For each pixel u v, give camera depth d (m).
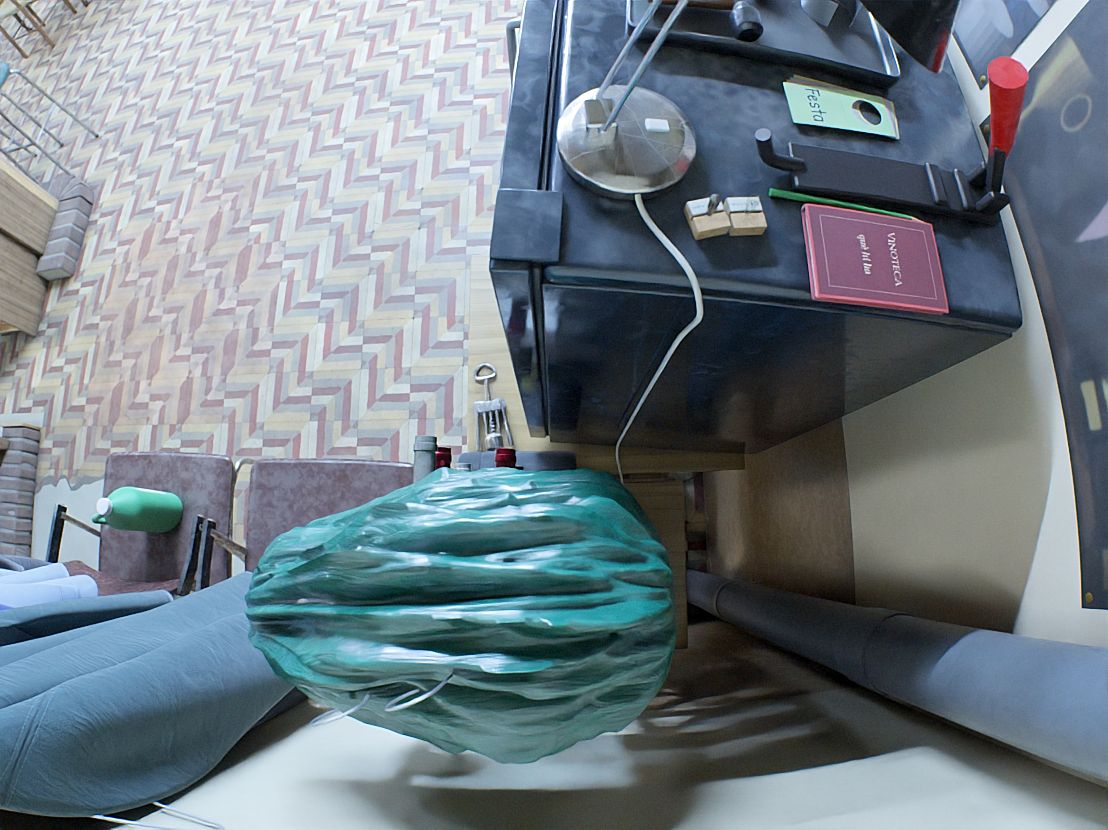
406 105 2.371
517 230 0.446
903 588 0.752
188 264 2.223
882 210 0.450
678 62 0.494
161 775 0.447
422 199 2.252
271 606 0.483
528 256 0.441
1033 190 0.460
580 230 0.453
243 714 0.605
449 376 2.084
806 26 0.505
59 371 2.133
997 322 0.437
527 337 0.600
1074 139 0.385
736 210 0.440
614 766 0.633
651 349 0.608
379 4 2.548
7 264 1.943
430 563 0.424
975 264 0.444
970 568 0.599
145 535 1.511
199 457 1.556
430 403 2.063
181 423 2.065
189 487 1.539
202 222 2.269
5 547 1.845
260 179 2.307
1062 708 0.310
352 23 2.520
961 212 0.445
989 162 0.401
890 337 0.503
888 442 0.811
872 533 0.855
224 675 0.590
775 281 0.442
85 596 0.937
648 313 0.511
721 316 0.502
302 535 0.537
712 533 1.861
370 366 2.098
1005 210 0.512
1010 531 0.529
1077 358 0.426
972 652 0.457
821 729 0.679
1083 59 0.343
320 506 1.526
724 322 0.515
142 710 0.447
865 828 0.401
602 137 0.426
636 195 0.444
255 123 2.386
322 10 2.559
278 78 2.449
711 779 0.569
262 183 2.302
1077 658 0.329
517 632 0.410
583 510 0.451
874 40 0.503
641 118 0.446
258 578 0.520
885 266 0.431
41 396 2.109
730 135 0.473
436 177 2.275
